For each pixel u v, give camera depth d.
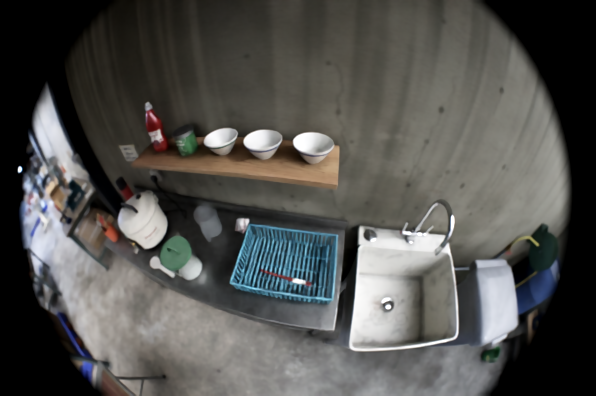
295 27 0.380
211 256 0.877
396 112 0.512
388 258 0.915
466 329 0.580
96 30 0.234
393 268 0.980
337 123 0.593
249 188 0.909
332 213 0.928
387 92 0.473
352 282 0.849
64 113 0.509
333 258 0.825
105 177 1.147
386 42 0.358
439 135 0.516
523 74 0.172
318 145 0.600
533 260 0.575
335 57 0.433
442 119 0.472
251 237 0.921
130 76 0.500
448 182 0.640
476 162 0.527
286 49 0.437
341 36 0.380
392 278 1.043
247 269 0.823
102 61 0.398
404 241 0.872
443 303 0.708
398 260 0.915
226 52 0.455
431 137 0.533
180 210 1.061
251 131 0.676
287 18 0.360
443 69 0.352
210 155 0.626
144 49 0.413
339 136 0.627
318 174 0.549
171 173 0.942
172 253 0.700
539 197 0.445
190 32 0.390
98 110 0.636
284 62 0.470
